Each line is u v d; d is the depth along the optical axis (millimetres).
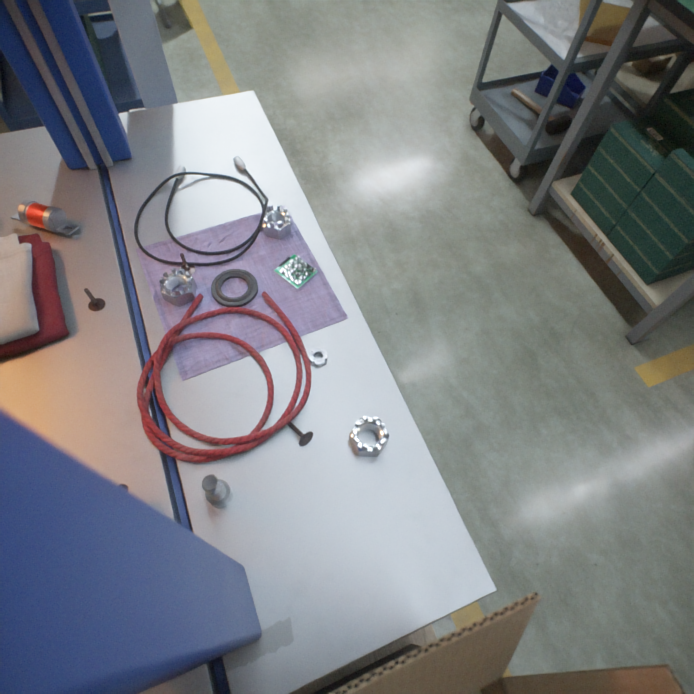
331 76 2288
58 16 643
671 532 1343
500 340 1617
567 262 1812
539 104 2008
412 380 1519
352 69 2328
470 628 290
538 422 1479
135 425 615
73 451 594
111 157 835
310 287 741
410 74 2342
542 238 1864
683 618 1237
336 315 719
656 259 1482
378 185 1944
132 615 173
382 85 2282
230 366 666
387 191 1931
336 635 517
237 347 681
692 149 1339
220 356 672
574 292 1742
